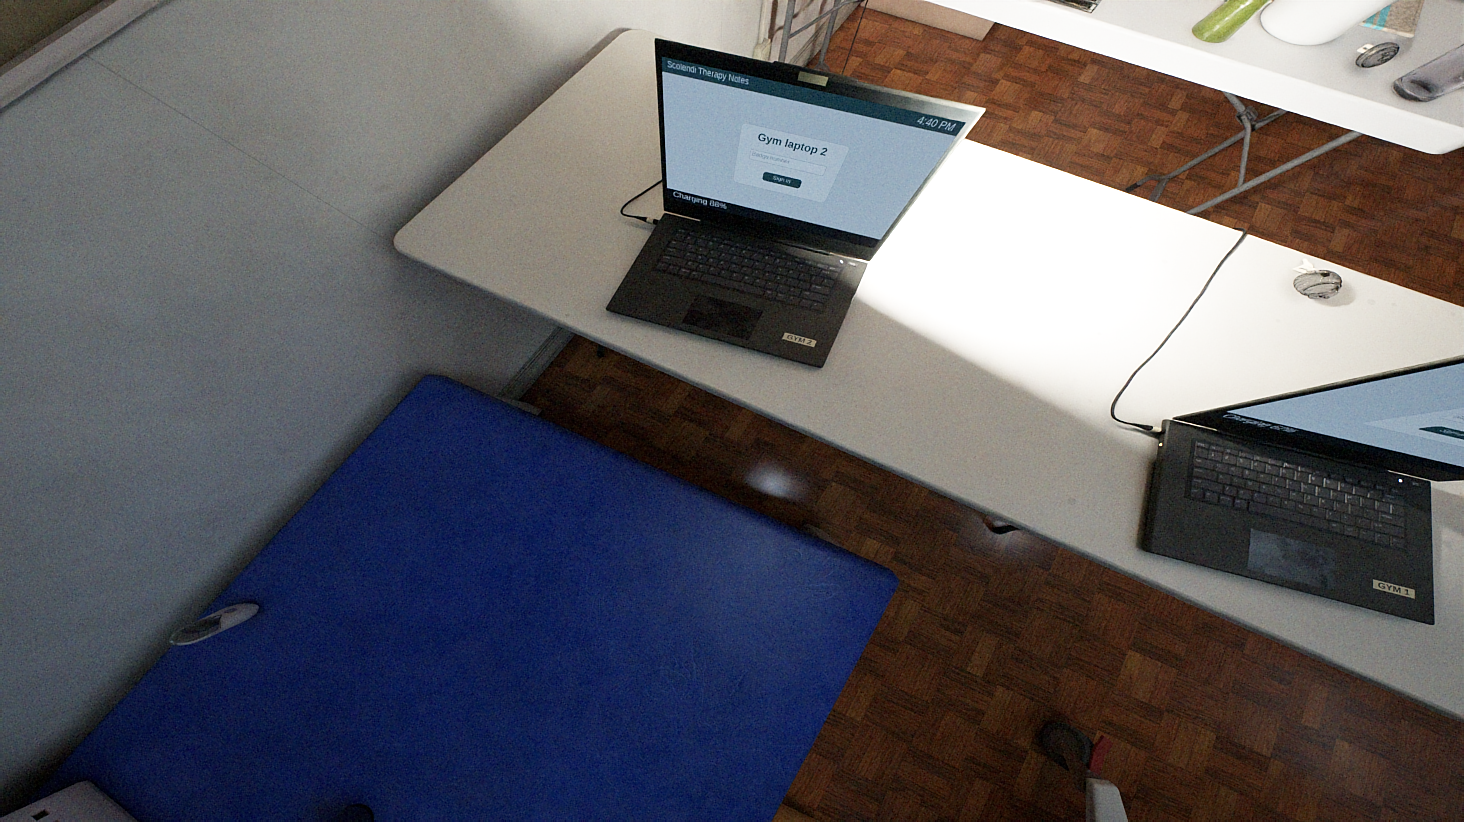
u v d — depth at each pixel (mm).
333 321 627
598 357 1313
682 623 704
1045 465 514
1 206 332
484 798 639
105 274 402
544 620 706
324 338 631
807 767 1023
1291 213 1454
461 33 539
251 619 707
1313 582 463
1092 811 858
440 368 897
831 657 692
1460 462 442
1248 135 977
